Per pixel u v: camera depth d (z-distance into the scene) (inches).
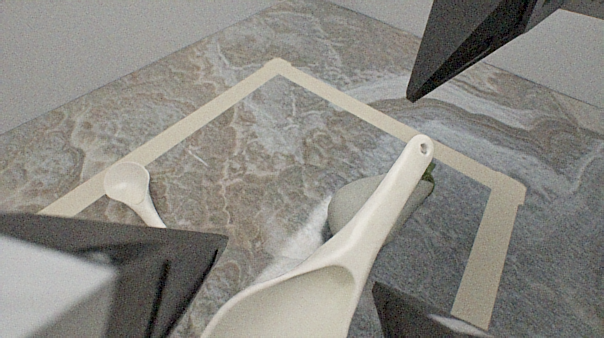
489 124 16.07
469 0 3.51
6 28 11.40
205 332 2.58
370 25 23.01
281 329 3.19
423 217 11.93
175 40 18.16
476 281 10.35
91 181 11.98
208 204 11.65
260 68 18.11
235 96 16.16
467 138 15.21
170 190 11.96
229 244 10.64
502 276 10.54
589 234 11.93
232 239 10.77
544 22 16.67
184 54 18.56
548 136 15.74
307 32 21.56
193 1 17.66
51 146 13.03
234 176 12.63
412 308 2.62
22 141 13.10
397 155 14.09
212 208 11.55
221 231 10.95
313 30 21.83
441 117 16.18
